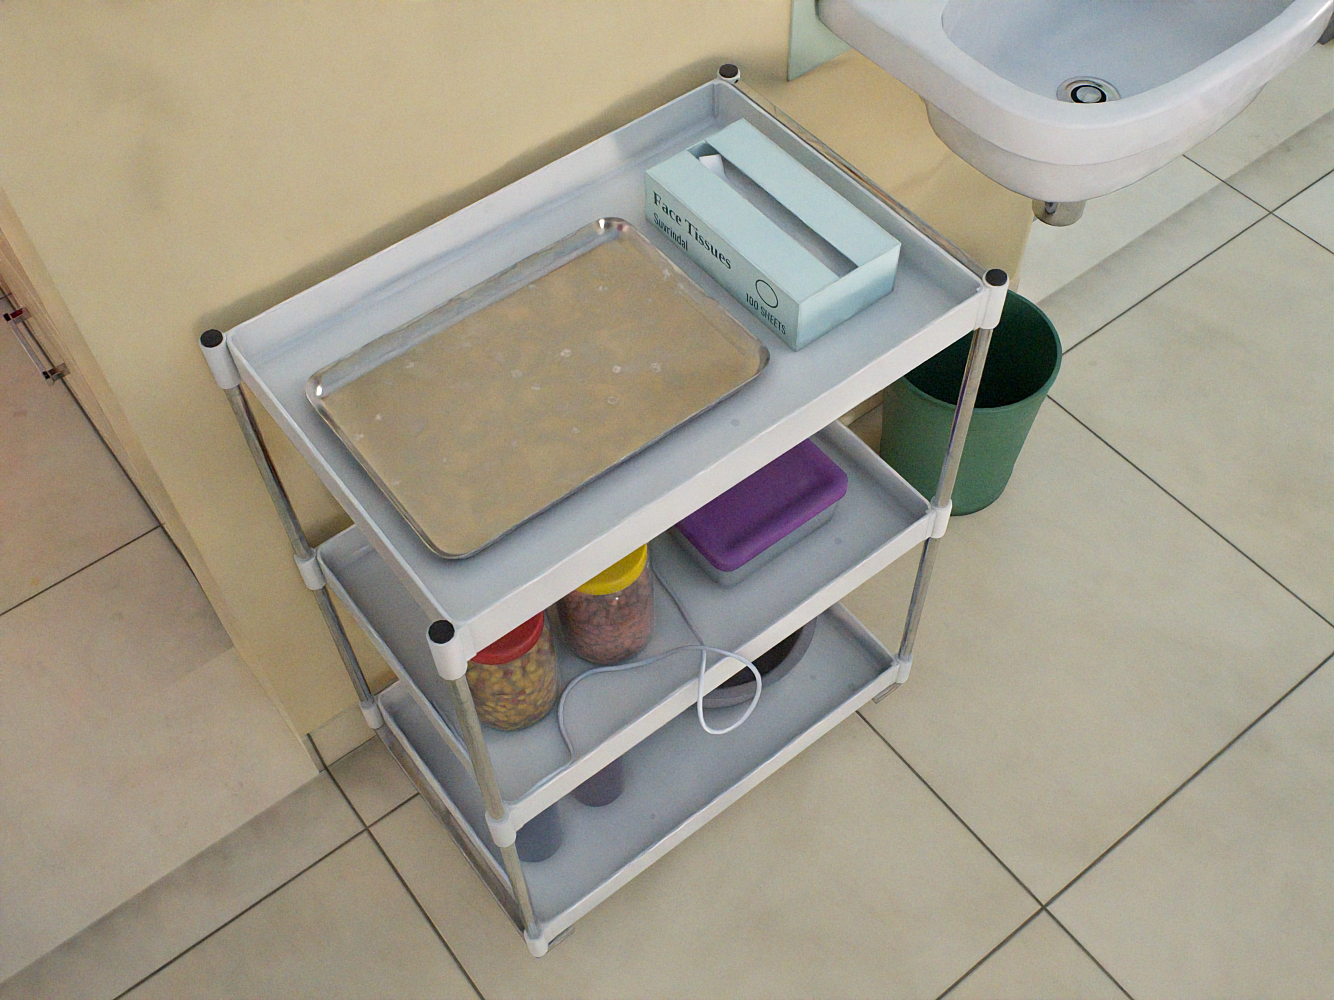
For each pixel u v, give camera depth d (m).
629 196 1.322
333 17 1.070
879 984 1.622
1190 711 1.819
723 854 1.719
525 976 1.637
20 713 1.857
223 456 1.310
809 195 1.229
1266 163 2.437
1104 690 1.839
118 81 0.992
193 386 1.228
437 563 1.081
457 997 1.624
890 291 1.237
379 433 1.157
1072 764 1.779
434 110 1.195
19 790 1.792
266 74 1.066
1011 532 1.991
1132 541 1.977
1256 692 1.833
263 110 1.085
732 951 1.648
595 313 1.232
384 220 1.242
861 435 2.102
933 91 1.320
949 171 1.814
